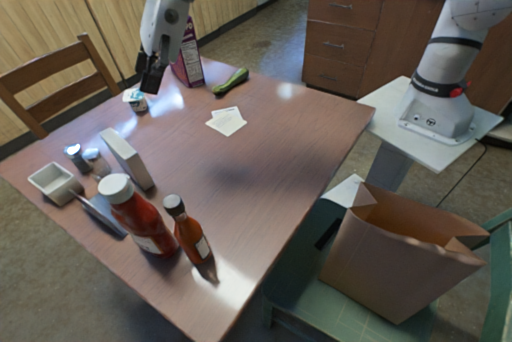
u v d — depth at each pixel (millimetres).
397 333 667
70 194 613
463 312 1085
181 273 494
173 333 1093
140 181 601
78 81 1071
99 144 744
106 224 568
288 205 578
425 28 1421
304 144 699
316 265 791
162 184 637
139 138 751
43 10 1675
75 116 2104
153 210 423
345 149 679
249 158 677
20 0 1572
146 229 420
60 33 1796
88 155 612
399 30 1494
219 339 422
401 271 523
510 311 462
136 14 2128
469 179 1516
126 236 550
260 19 3228
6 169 698
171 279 487
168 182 640
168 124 786
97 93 2165
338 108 791
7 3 1534
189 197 607
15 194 1628
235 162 671
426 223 518
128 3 2045
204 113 811
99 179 551
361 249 533
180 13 396
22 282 1267
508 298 481
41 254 1357
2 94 888
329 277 717
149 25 406
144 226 414
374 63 1689
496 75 1382
